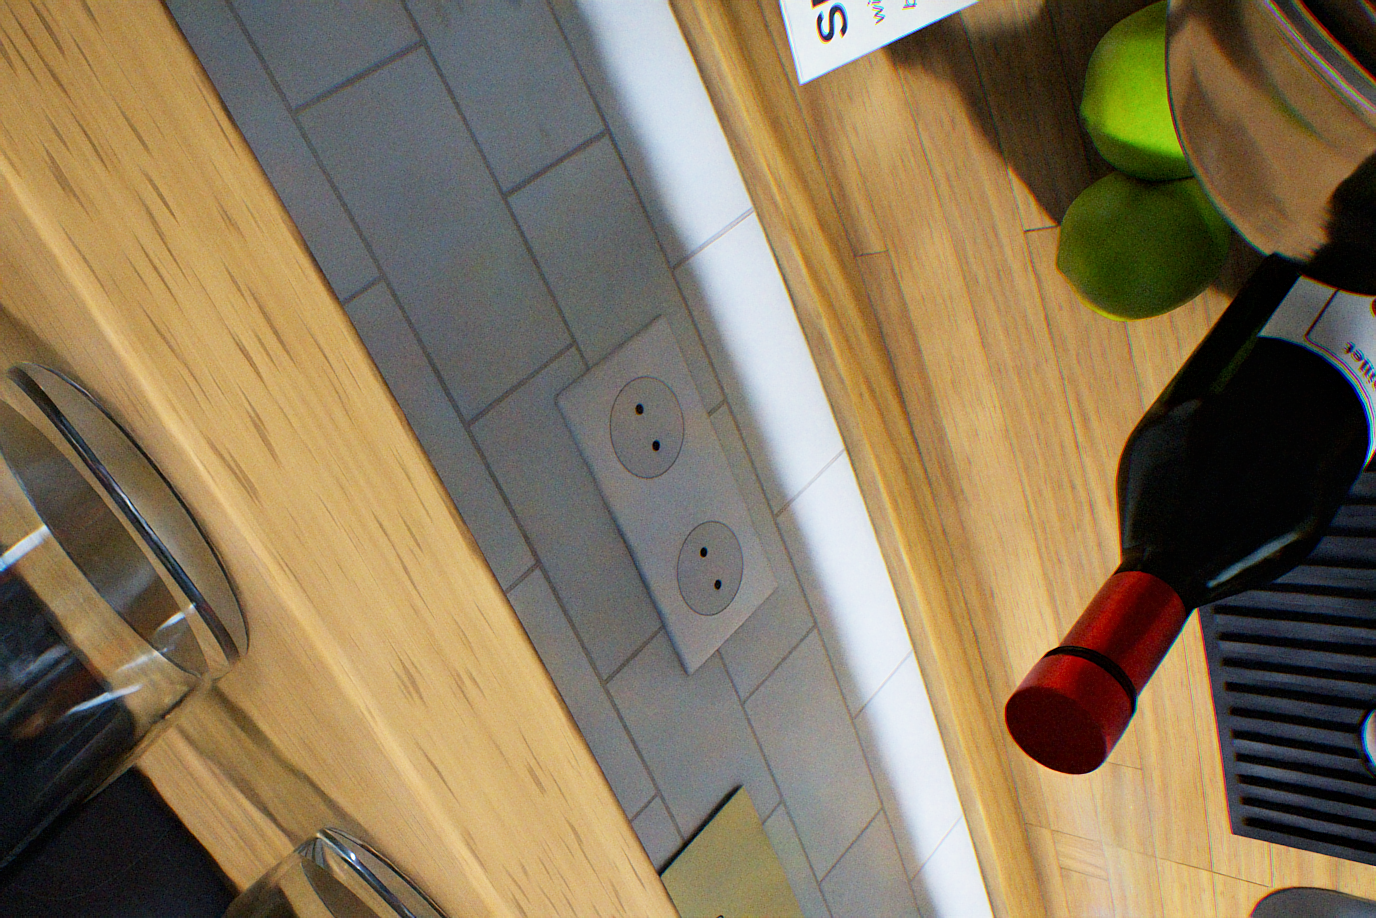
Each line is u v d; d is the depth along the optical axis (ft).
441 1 1.437
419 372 1.548
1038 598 2.153
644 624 1.876
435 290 1.533
